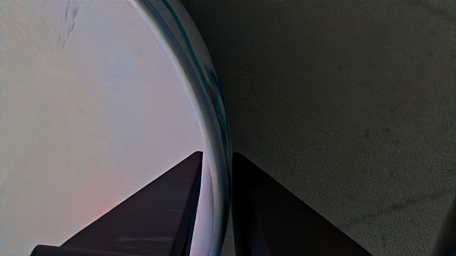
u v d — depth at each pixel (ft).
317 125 0.812
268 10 0.783
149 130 0.809
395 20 0.755
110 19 0.783
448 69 0.759
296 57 0.793
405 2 0.747
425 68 0.764
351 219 0.838
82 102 0.831
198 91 0.604
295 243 0.589
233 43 0.804
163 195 0.645
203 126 0.606
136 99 0.807
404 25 0.755
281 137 0.826
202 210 0.744
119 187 0.833
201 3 0.799
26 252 0.851
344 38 0.774
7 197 0.865
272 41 0.793
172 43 0.595
